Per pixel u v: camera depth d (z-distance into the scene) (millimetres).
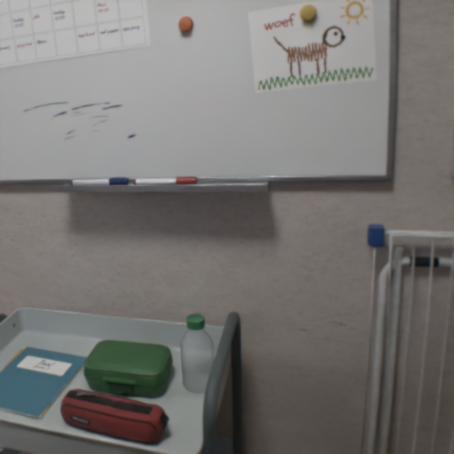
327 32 822
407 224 873
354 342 970
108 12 953
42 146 1093
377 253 907
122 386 929
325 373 1012
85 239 1136
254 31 866
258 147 922
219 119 934
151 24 930
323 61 838
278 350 1037
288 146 901
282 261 980
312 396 1037
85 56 997
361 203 893
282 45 855
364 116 838
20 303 1263
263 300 1018
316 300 976
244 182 941
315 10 815
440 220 849
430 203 848
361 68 818
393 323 904
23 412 913
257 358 1060
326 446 1058
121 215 1084
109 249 1120
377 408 945
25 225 1188
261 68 879
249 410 1105
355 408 1008
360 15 796
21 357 1103
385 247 898
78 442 767
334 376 1006
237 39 881
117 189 983
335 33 818
